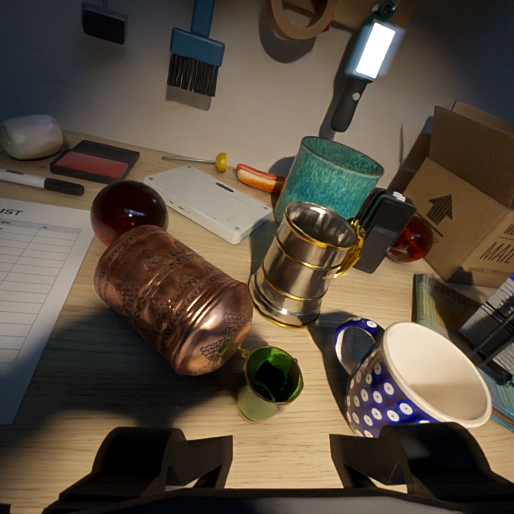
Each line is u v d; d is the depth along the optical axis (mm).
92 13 432
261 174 605
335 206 451
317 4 494
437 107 525
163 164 586
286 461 227
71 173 451
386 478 79
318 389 286
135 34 506
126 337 272
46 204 386
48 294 282
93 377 235
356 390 243
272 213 552
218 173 628
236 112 609
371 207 444
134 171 529
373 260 454
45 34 489
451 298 466
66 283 298
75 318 272
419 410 194
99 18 433
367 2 499
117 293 237
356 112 637
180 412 234
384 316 404
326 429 256
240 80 572
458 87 627
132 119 593
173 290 223
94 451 197
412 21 540
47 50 504
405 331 255
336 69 579
